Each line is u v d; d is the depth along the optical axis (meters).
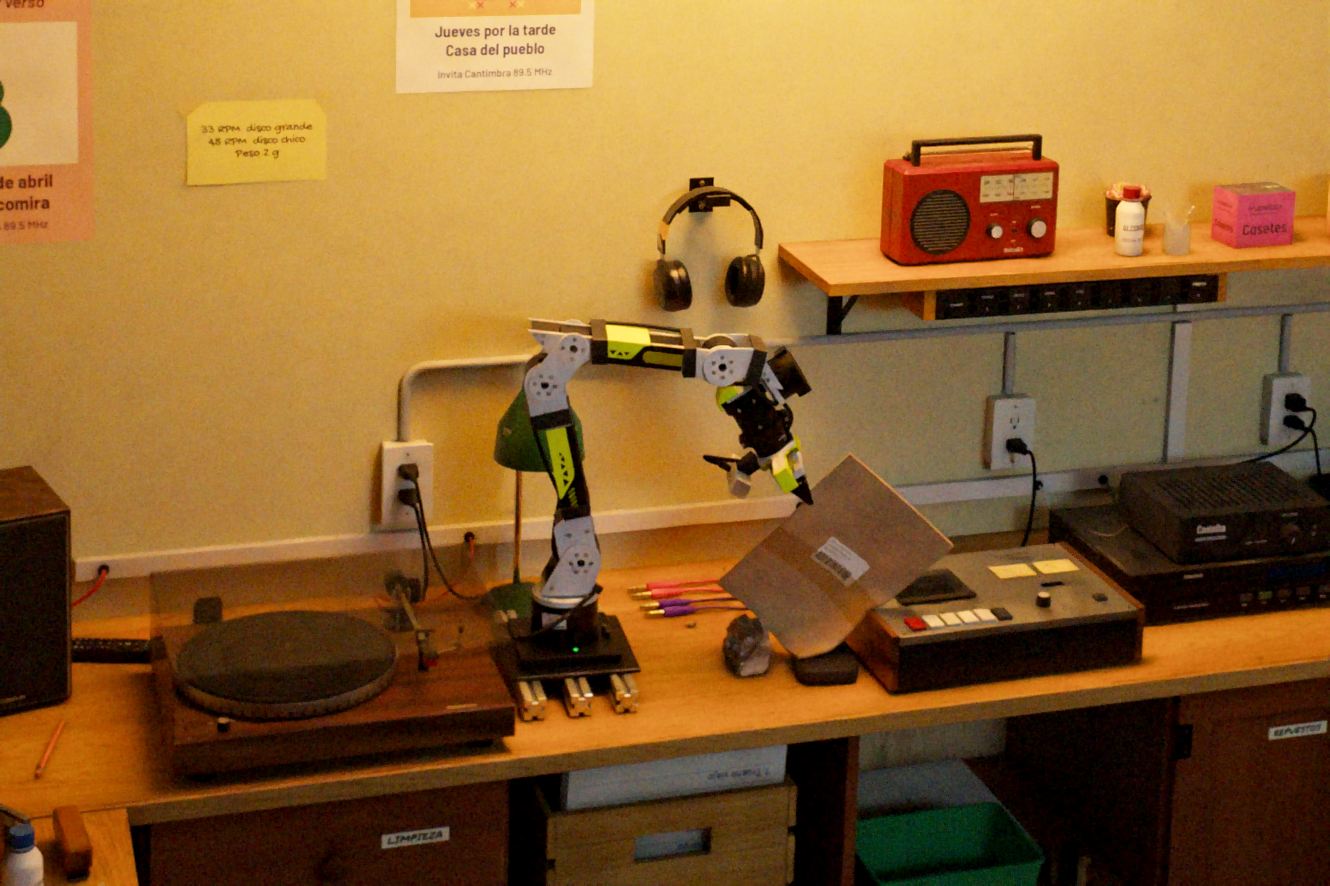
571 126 3.666
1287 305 4.131
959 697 3.396
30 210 3.418
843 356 3.879
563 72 3.647
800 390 3.383
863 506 3.436
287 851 3.103
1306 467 4.190
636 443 3.784
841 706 3.353
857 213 3.847
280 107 3.513
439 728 3.143
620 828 3.315
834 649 3.477
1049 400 4.018
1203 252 3.853
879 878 3.646
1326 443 4.216
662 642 3.537
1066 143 3.952
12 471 3.363
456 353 3.662
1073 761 3.838
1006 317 3.966
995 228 3.724
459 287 3.647
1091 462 4.064
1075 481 4.040
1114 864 3.707
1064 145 3.952
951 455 3.973
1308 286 4.152
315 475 3.619
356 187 3.570
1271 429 4.126
